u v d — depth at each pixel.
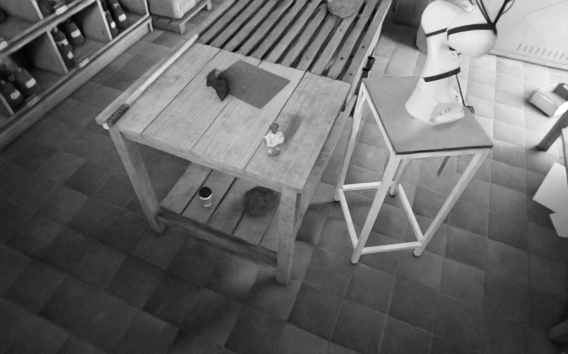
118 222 2.054
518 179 2.361
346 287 1.865
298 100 1.489
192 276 1.871
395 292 1.854
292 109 1.453
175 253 1.948
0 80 2.281
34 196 2.145
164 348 1.650
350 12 1.904
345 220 2.117
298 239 2.030
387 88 1.507
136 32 3.182
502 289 1.883
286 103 1.475
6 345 1.631
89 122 2.554
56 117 2.574
